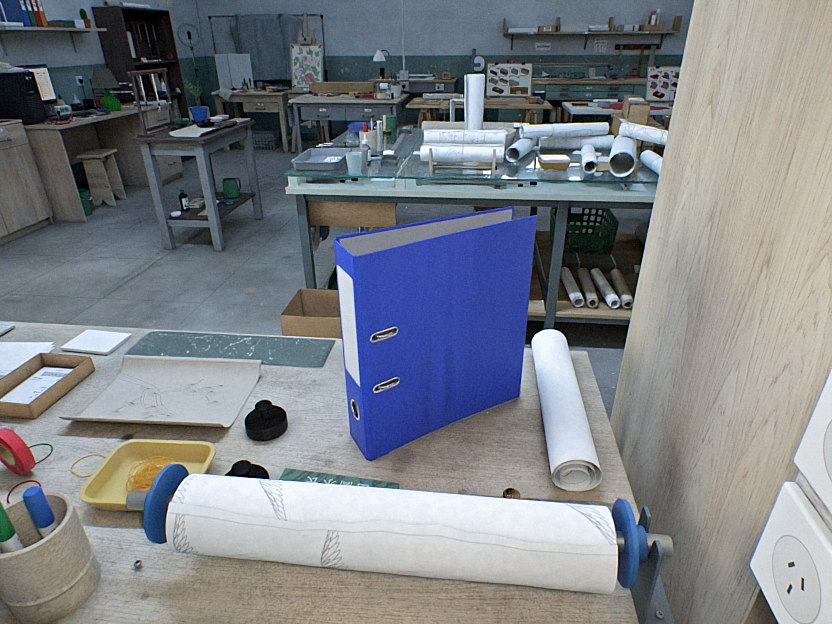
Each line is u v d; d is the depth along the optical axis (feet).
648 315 2.922
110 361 3.298
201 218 11.985
